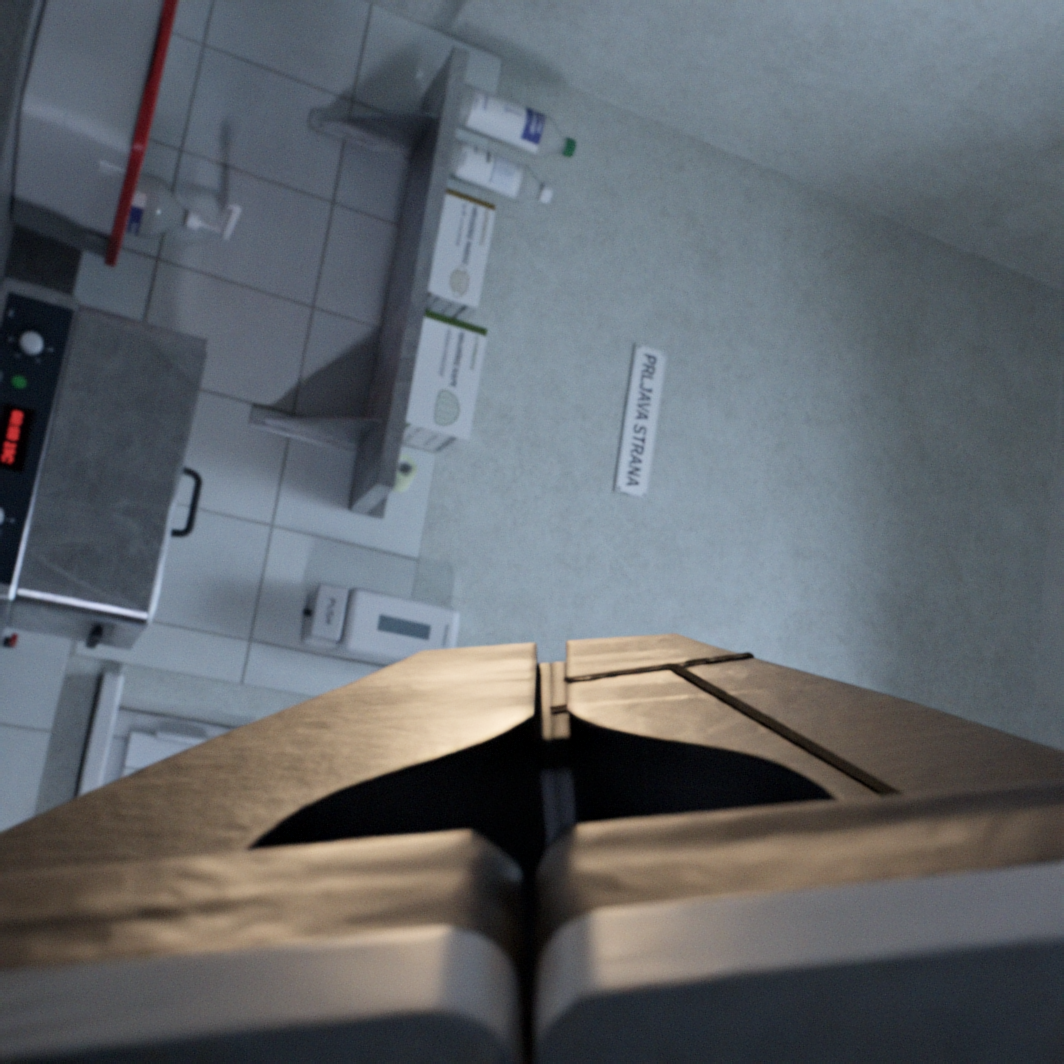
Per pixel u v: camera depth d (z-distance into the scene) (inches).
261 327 97.55
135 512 77.94
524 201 108.67
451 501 103.20
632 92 111.93
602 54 107.54
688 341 114.63
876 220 125.59
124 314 93.19
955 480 126.94
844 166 119.09
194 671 93.01
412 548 101.21
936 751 3.08
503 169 100.07
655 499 111.59
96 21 73.70
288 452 97.56
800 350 120.02
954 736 3.18
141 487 78.23
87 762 88.20
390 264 102.64
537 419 107.28
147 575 77.90
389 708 3.55
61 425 76.54
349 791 2.97
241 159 98.09
